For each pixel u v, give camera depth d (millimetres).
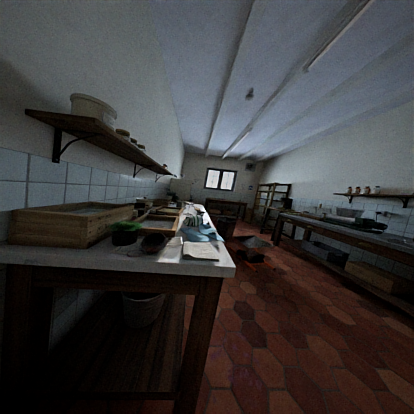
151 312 669
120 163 925
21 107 388
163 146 1878
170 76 1520
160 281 429
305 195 2712
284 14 913
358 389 627
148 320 674
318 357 741
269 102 1661
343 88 1348
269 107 1733
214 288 432
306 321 954
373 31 952
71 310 719
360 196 1817
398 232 1435
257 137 2858
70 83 509
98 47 599
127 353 560
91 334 615
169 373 513
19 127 391
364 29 947
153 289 430
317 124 2156
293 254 2109
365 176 1802
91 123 412
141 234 568
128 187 1096
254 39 1076
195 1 894
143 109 1113
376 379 670
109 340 599
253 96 1682
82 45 528
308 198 2629
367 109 1603
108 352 557
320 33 995
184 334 786
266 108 1758
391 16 870
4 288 423
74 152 575
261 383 613
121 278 421
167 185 2624
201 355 454
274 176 3914
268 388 600
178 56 1280
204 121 2427
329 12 881
